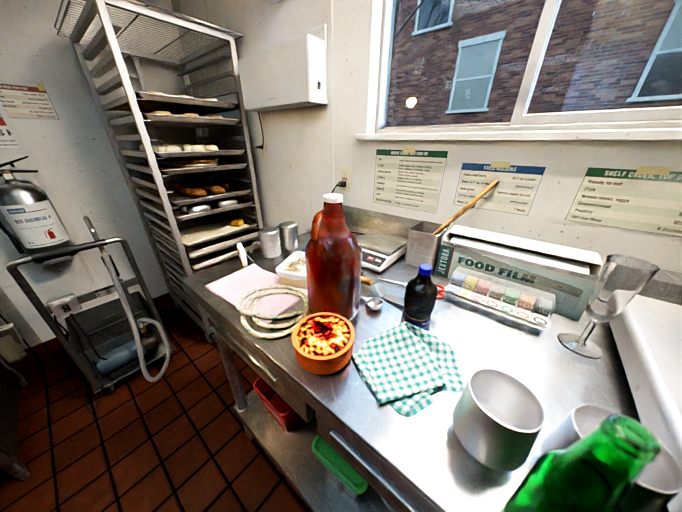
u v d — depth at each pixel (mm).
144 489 952
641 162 544
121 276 1660
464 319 551
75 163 1350
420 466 303
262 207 1615
